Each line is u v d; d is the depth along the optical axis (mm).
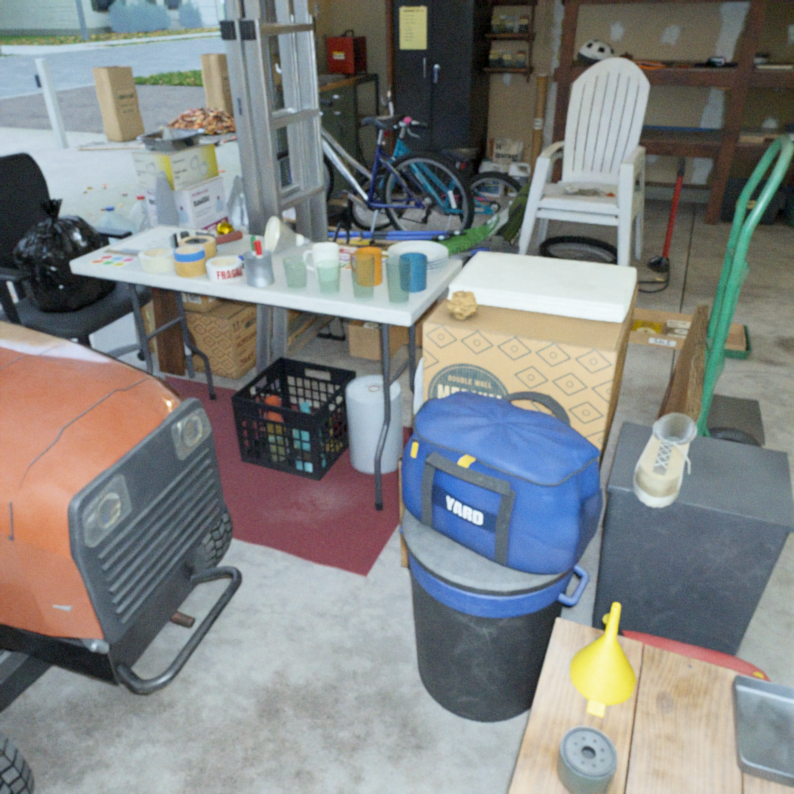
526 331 1575
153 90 13155
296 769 1519
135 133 8407
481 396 1477
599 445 1614
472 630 1429
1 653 1744
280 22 2628
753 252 4442
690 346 2014
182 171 2740
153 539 1292
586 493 1310
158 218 2742
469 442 1317
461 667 1509
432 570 1378
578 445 1303
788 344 3287
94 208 5682
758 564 1432
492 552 1352
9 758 1283
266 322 2863
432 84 5347
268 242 2253
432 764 1523
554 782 934
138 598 1289
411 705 1650
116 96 8064
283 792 1475
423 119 5506
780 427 2667
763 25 4803
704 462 1538
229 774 1511
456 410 1413
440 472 1375
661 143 4852
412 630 1845
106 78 7949
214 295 2076
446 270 2113
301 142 2853
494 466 1274
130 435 1231
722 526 1419
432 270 2108
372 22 5829
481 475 1252
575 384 1562
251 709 1649
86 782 1502
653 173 5533
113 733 1601
